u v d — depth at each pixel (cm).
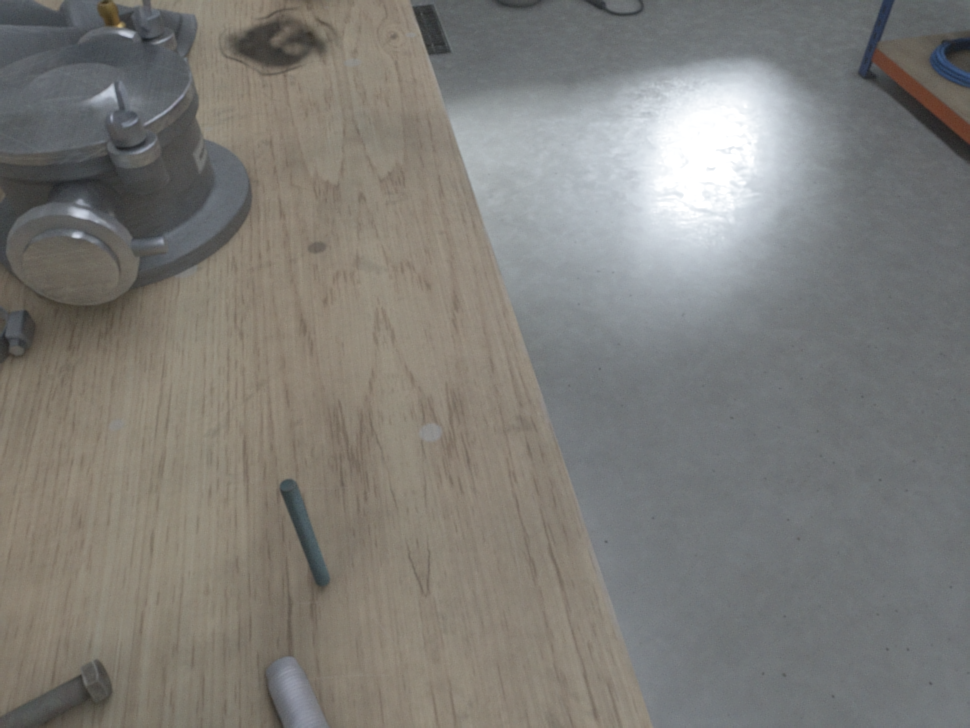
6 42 58.0
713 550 133.0
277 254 47.4
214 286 45.5
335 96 60.5
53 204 38.3
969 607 124.9
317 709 27.9
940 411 152.3
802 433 149.5
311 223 49.4
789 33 265.5
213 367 41.0
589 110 234.1
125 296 45.1
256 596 32.1
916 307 172.4
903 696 115.8
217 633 31.1
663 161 214.3
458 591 32.0
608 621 31.0
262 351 41.8
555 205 201.8
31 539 34.2
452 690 29.3
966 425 149.8
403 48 65.8
